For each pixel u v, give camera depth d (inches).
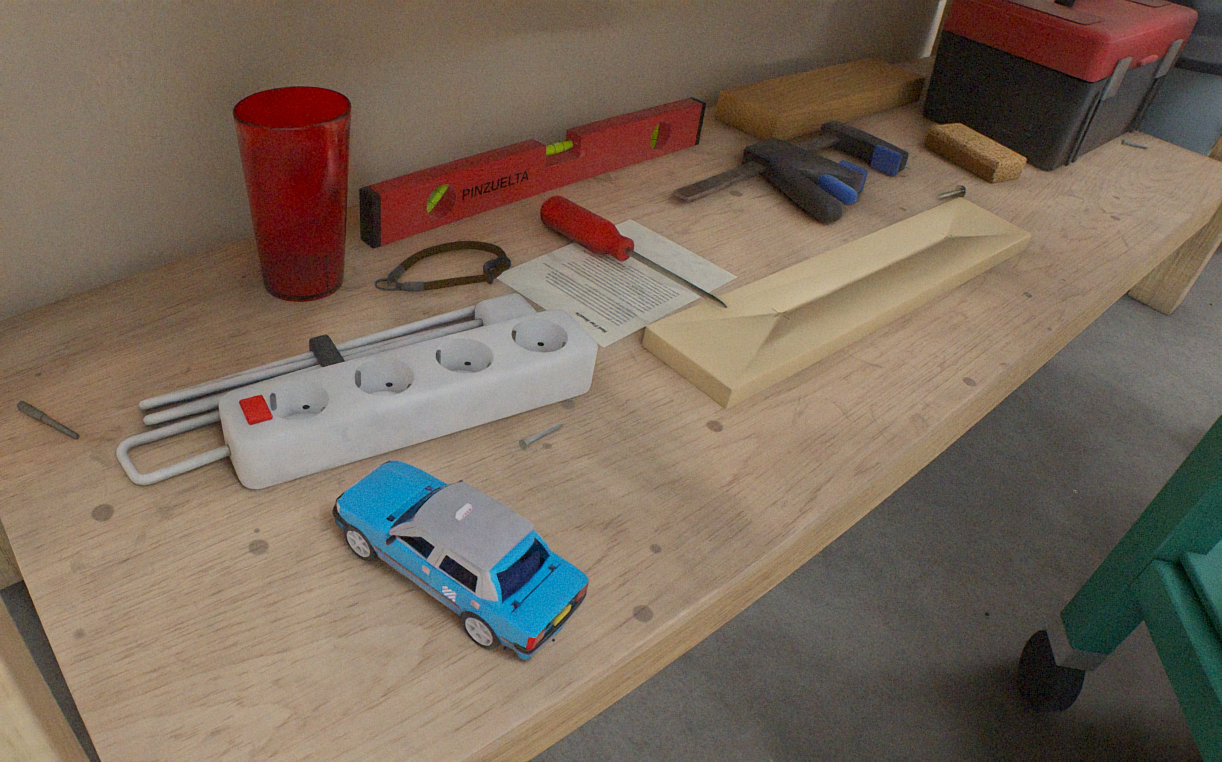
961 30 37.30
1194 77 44.24
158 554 19.64
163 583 19.00
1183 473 19.65
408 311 26.96
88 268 30.15
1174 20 36.10
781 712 26.37
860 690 26.76
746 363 23.60
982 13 36.09
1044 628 28.05
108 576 19.14
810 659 27.85
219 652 17.62
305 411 22.48
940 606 29.17
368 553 19.06
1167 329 43.04
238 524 20.34
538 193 32.96
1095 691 25.85
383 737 16.11
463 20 32.70
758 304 25.88
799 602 29.72
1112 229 32.22
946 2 49.06
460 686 16.95
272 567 19.35
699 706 26.75
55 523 20.37
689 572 18.98
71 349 25.76
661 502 20.65
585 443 22.29
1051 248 30.70
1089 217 33.03
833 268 27.61
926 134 39.43
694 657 28.20
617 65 38.62
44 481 21.46
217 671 17.27
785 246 30.16
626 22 37.35
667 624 17.96
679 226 31.17
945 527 32.13
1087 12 35.18
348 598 18.67
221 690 16.92
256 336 26.07
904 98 42.12
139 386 24.34
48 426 23.08
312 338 24.81
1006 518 32.33
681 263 29.11
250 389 21.54
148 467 21.83
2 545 29.58
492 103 35.96
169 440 22.59
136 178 29.21
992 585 29.74
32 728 7.69
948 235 29.67
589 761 25.47
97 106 26.93
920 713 25.89
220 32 27.76
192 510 20.69
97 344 25.93
